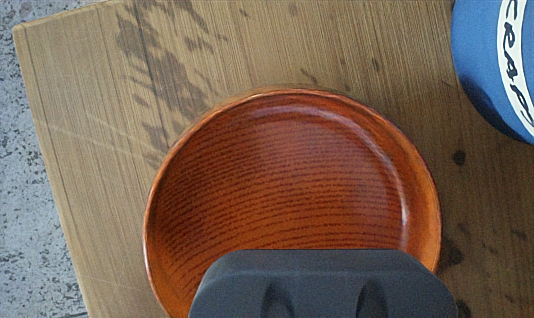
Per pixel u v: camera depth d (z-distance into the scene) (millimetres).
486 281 375
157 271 332
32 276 1277
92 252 357
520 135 328
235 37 346
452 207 367
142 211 356
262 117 344
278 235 355
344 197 354
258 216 352
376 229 357
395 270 138
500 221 370
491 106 331
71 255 358
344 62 351
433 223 333
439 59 354
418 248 349
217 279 138
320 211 354
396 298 138
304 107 343
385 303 139
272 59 349
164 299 327
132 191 354
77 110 346
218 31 345
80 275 359
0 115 1227
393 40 351
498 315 378
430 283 138
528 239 373
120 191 354
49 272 1278
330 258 151
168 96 348
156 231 340
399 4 348
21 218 1259
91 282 360
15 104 1226
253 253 157
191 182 347
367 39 350
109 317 363
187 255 352
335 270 138
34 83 342
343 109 341
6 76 1217
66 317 1293
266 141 346
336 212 355
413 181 346
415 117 358
